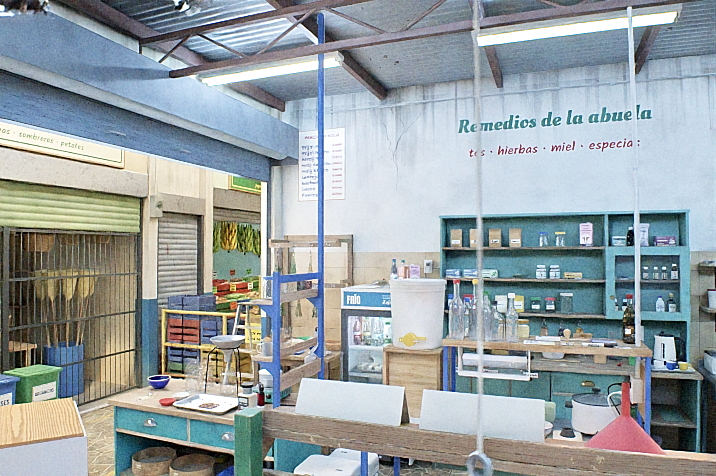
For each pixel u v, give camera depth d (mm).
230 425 2705
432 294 2603
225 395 3121
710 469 650
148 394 3097
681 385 3743
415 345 2599
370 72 4328
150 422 2883
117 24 3111
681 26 3339
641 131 3965
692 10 3077
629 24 2266
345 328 4160
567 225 4126
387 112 4751
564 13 2361
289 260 5093
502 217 4204
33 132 4848
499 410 807
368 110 4821
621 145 4017
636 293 2236
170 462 3045
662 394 3837
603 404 2329
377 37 2705
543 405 790
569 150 4160
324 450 4232
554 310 4147
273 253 4991
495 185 4376
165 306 6760
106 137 3143
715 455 741
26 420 2767
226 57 3963
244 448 868
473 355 2426
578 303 4081
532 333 4206
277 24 3372
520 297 4105
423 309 2592
